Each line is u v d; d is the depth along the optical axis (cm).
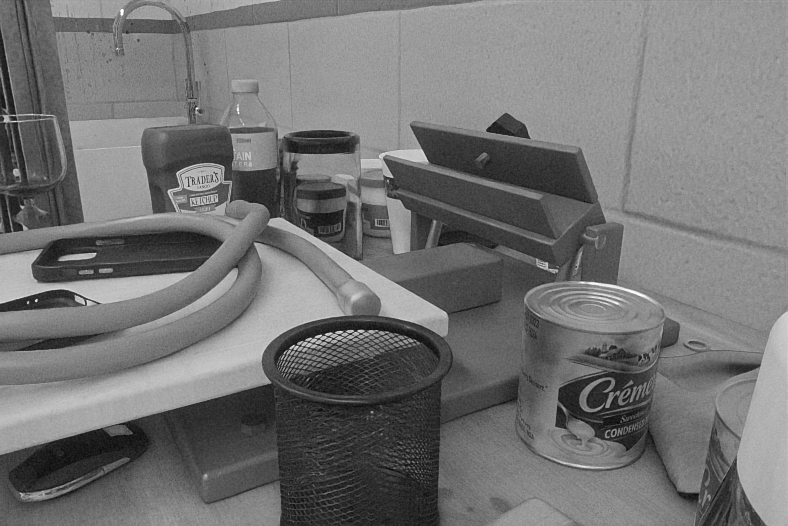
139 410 30.5
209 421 38.2
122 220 52.3
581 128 70.0
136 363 31.5
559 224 47.5
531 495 34.9
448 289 52.9
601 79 66.6
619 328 34.8
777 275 54.1
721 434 26.1
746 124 54.3
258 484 35.2
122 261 44.5
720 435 26.2
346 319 33.7
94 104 212.3
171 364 32.4
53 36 62.8
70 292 39.6
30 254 50.0
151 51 216.7
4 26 58.6
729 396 27.9
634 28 62.2
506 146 51.3
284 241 49.6
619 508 33.9
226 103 179.4
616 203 67.5
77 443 36.6
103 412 29.6
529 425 38.7
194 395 31.7
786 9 50.1
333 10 115.4
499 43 79.1
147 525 32.6
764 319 55.7
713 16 55.3
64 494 34.6
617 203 67.4
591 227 46.6
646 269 65.6
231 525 32.6
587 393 35.5
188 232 52.1
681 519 33.1
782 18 50.5
